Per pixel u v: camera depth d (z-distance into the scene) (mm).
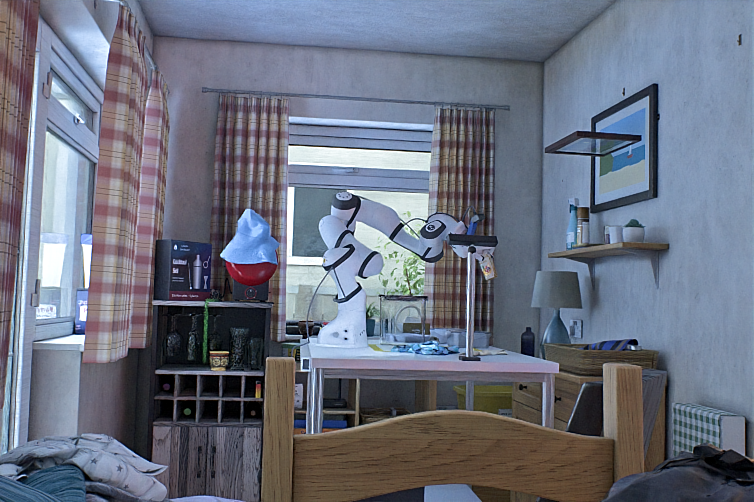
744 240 2634
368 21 4095
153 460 3724
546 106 4621
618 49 3669
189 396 3789
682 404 2813
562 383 3239
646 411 1501
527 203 4634
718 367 2758
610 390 884
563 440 860
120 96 2964
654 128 3260
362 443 834
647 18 3389
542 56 4586
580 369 3092
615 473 863
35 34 1774
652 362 3093
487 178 4514
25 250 2828
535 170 4651
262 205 4330
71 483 1244
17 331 2809
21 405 2807
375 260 3251
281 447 816
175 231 4379
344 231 3331
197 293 3945
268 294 3926
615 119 3646
